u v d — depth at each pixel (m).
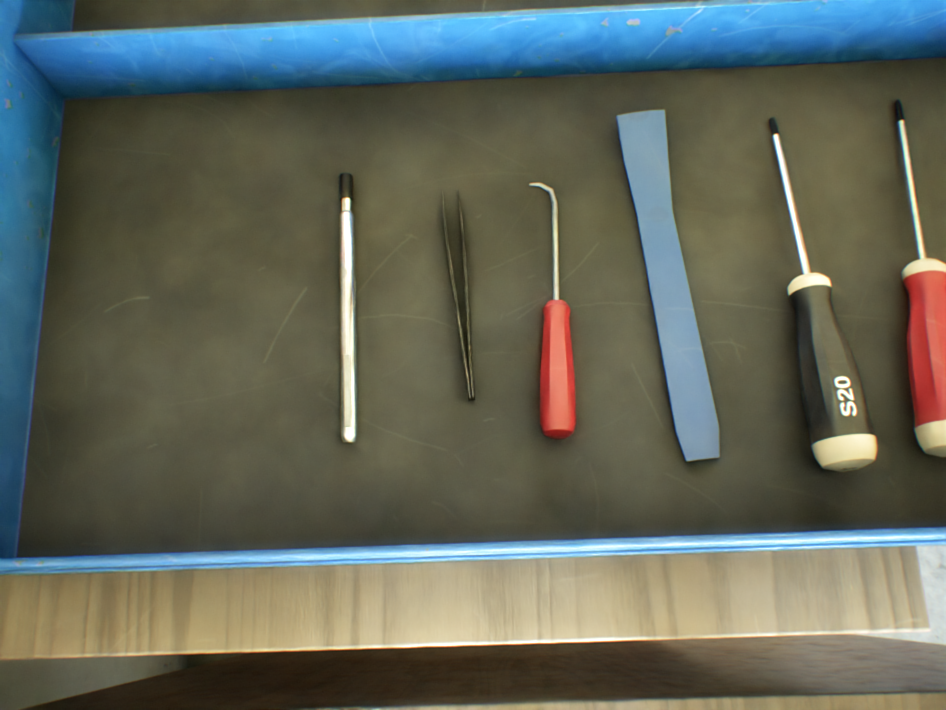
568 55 0.474
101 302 0.464
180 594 0.427
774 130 0.472
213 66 0.473
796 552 0.422
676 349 0.439
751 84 0.485
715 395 0.438
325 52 0.464
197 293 0.463
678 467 0.429
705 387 0.434
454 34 0.453
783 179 0.462
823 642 0.856
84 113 0.495
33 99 0.465
